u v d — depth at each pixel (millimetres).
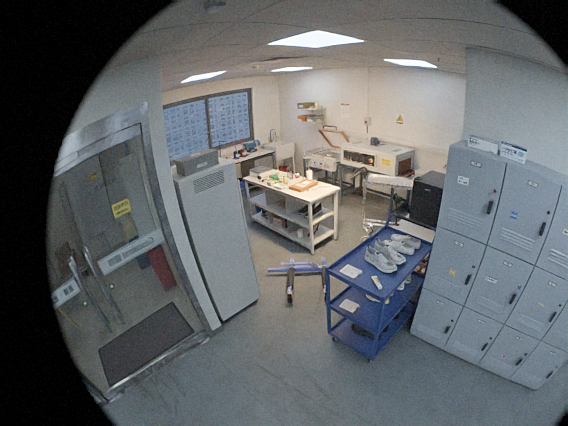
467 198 1538
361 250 2172
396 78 3738
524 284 1448
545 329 1398
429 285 2031
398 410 1752
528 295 1446
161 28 640
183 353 2139
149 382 1750
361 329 2287
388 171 3904
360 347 2191
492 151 1419
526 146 1415
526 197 1250
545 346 1423
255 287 2711
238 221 2270
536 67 1045
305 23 1153
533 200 1222
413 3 716
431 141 3911
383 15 962
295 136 5872
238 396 1836
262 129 5702
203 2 543
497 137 1550
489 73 1338
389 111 4140
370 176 3562
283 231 3865
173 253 1787
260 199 4100
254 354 2240
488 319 1752
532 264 1370
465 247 1687
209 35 1043
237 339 2376
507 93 1326
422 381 1973
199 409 1651
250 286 2649
